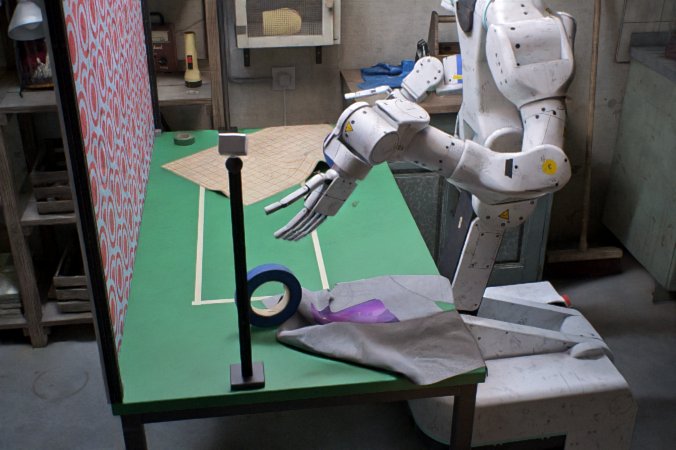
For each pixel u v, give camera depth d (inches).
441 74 85.67
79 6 51.40
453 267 81.38
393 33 115.90
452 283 81.74
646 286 125.52
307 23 102.68
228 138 47.76
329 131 97.88
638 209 123.57
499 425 80.83
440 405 80.15
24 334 109.41
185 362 58.02
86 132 51.11
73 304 109.56
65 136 44.91
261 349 59.43
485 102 72.70
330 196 58.56
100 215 54.41
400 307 64.26
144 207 79.71
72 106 44.18
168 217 77.86
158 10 109.39
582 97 125.31
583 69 123.12
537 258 117.45
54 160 111.07
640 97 120.74
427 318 62.00
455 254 81.21
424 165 60.19
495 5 64.88
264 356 58.69
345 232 75.41
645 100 119.38
